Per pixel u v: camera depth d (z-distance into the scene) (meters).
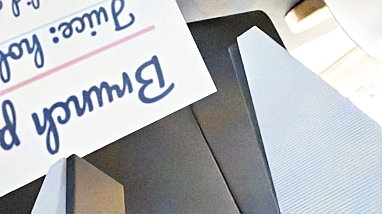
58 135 0.129
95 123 0.132
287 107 0.068
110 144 0.280
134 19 0.137
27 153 0.127
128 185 0.275
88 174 0.096
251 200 0.301
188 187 0.288
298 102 0.067
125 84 0.135
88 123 0.131
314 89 0.067
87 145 0.131
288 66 0.073
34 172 0.127
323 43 1.382
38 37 0.130
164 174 0.285
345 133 0.060
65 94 0.131
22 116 0.127
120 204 0.099
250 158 0.311
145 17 0.138
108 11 0.135
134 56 0.136
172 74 0.138
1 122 0.126
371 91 4.816
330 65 1.366
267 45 0.079
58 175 0.094
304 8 0.526
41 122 0.129
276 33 0.357
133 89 0.135
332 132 0.061
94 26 0.134
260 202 0.303
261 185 0.307
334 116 0.062
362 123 0.059
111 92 0.134
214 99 0.317
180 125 0.301
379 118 5.420
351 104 0.062
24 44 0.129
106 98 0.133
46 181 0.095
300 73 0.070
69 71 0.131
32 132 0.128
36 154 0.128
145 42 0.137
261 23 0.355
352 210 0.053
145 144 0.288
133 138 0.286
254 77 0.076
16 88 0.128
